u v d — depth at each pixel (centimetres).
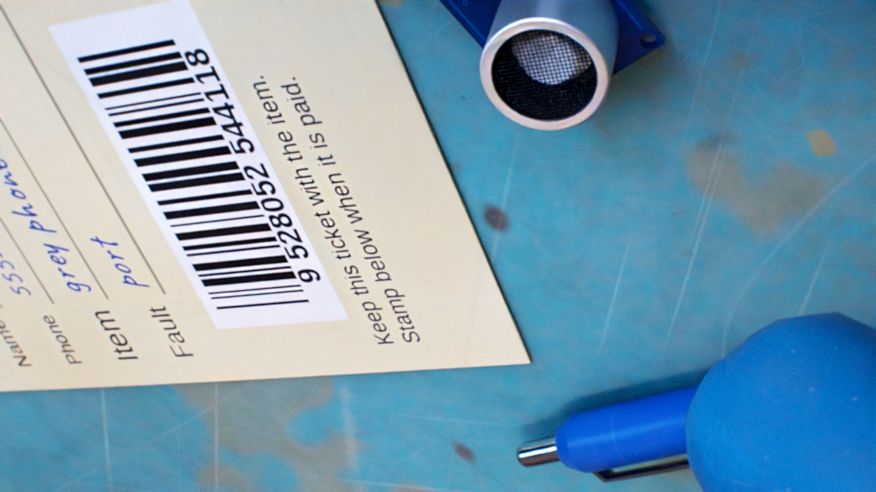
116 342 27.5
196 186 24.3
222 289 25.7
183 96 23.1
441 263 23.9
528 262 23.5
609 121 21.3
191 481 30.0
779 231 21.6
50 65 23.5
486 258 23.6
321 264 24.7
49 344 28.2
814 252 21.7
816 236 21.5
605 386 24.7
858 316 22.2
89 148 24.5
